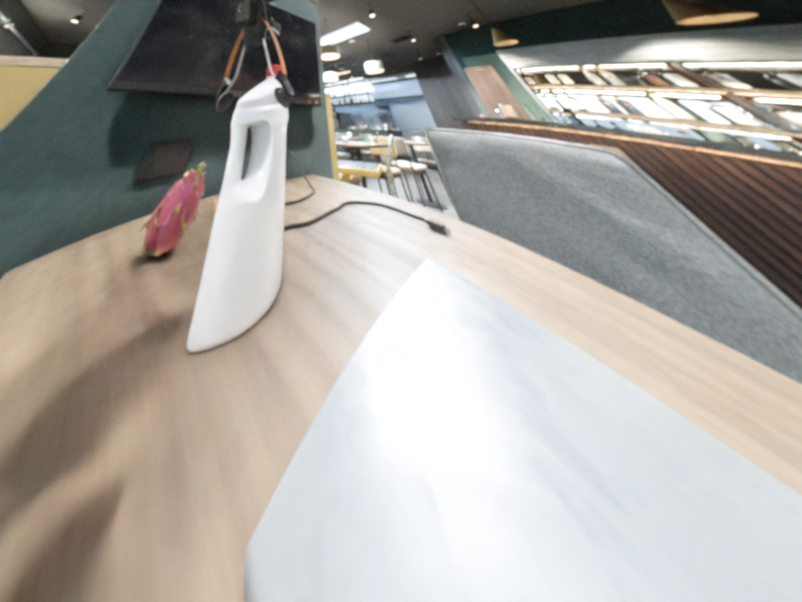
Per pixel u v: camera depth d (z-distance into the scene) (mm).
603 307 355
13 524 178
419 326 223
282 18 1078
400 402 176
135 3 702
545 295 341
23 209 451
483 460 164
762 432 271
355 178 2263
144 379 217
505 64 4008
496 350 220
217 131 686
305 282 288
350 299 269
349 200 559
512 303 310
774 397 314
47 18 4153
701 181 1721
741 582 164
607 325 325
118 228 483
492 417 181
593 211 581
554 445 180
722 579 162
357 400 174
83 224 477
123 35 640
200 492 168
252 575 133
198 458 177
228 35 811
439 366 198
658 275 535
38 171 470
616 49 3220
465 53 4486
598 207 580
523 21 4063
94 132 525
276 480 168
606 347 294
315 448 157
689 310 517
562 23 3765
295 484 148
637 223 557
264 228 273
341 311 255
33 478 190
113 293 310
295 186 673
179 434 187
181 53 665
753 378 329
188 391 205
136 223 491
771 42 2821
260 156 322
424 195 3579
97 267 368
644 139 1751
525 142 670
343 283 289
